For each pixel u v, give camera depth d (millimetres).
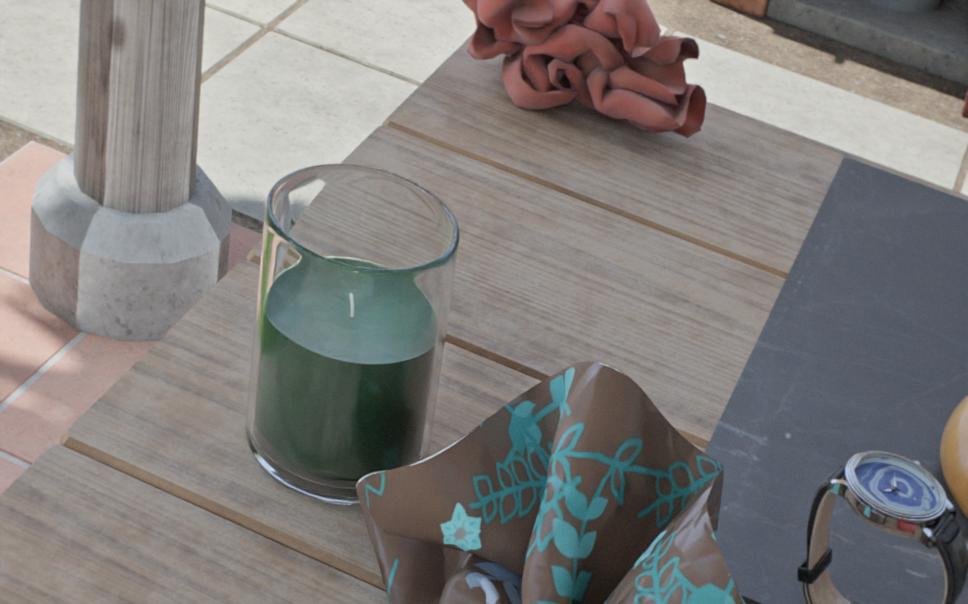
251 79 2979
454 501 665
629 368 890
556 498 642
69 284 2321
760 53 3444
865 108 3314
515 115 1087
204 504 756
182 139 2314
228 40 3078
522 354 884
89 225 2299
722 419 864
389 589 711
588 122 1097
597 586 655
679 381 889
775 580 774
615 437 649
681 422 861
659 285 959
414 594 708
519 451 682
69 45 2960
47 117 2761
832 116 3261
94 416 786
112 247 2293
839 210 1056
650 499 664
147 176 2303
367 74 3068
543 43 1088
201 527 741
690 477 671
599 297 938
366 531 757
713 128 1120
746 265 992
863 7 3595
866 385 910
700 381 892
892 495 724
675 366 899
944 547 713
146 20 2215
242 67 3007
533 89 1078
